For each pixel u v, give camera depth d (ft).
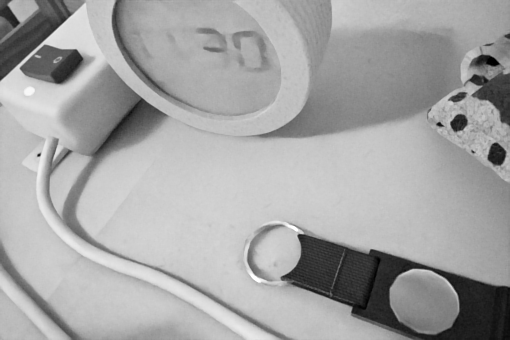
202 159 0.696
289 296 0.540
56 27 2.478
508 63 0.563
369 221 0.577
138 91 0.698
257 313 0.535
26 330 0.583
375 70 0.735
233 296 0.554
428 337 0.467
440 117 0.593
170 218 0.642
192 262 0.593
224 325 0.523
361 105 0.696
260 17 0.489
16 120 0.845
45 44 0.738
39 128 0.738
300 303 0.532
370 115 0.681
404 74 0.717
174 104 0.696
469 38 0.735
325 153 0.655
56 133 0.708
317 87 0.738
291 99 0.585
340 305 0.521
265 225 0.589
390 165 0.621
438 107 0.602
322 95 0.725
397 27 0.786
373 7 0.832
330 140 0.668
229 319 0.519
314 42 0.528
